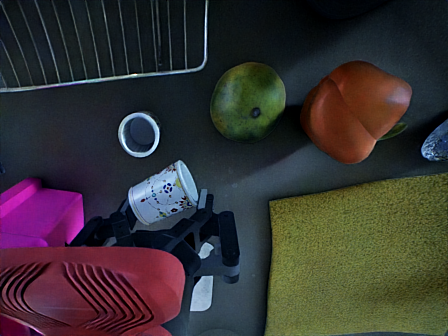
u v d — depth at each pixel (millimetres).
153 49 296
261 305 491
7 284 100
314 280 450
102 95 324
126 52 282
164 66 304
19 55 307
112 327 108
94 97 325
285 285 458
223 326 526
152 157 360
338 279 447
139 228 419
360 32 287
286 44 289
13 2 289
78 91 322
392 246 408
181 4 277
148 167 368
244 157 354
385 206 374
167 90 317
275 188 374
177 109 328
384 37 291
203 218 217
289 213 388
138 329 104
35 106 333
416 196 365
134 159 363
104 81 298
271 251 429
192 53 296
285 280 452
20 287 99
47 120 342
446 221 385
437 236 397
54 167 375
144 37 291
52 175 381
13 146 361
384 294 459
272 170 361
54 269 98
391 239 402
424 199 367
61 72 312
